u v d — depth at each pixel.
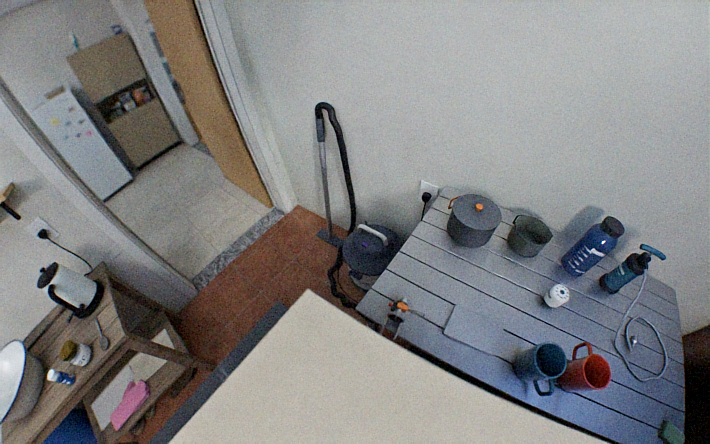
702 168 0.288
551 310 0.507
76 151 1.673
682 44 0.201
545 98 0.482
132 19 1.498
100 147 1.901
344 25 0.650
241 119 1.226
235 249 1.597
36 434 0.264
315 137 1.164
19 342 0.368
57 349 0.470
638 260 0.414
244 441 0.236
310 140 1.206
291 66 0.908
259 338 0.350
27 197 0.443
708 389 0.401
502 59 0.483
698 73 0.206
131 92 2.157
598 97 0.392
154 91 2.440
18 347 0.371
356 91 0.828
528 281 0.573
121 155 2.513
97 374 0.488
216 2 0.714
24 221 0.449
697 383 0.438
